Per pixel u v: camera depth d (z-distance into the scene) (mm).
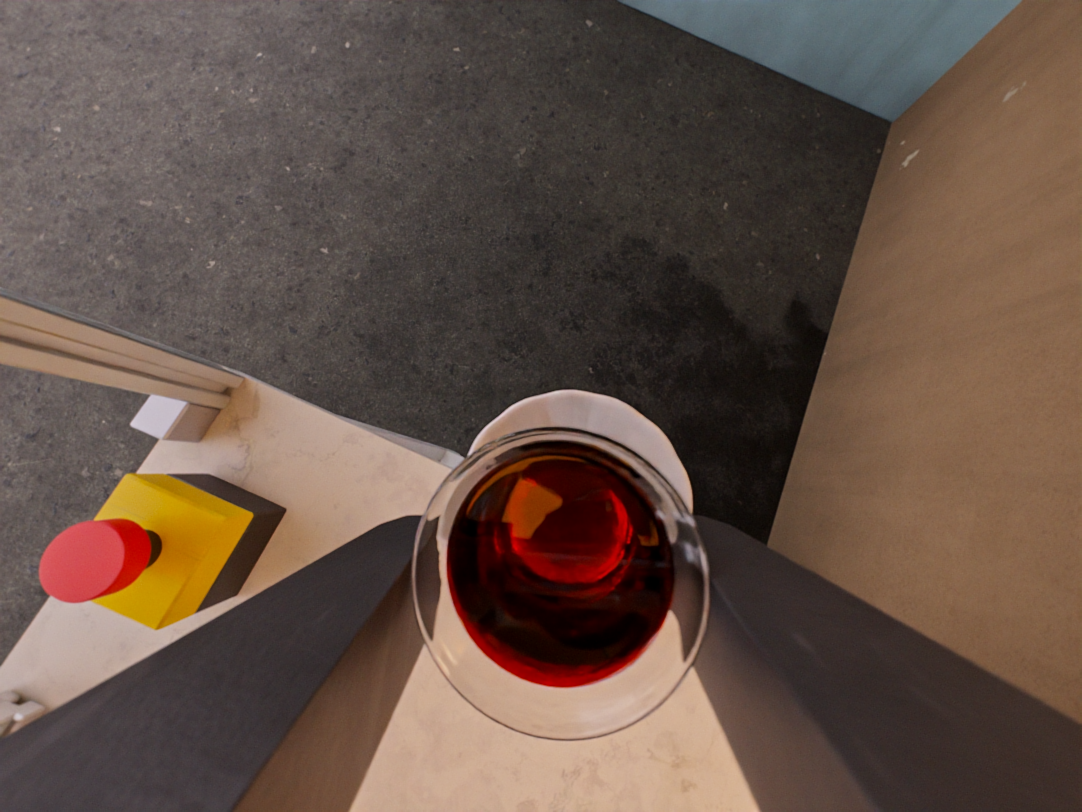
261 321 1181
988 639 606
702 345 1289
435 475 265
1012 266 827
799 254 1392
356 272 1238
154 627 187
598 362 1246
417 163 1336
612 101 1460
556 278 1293
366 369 1178
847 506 957
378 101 1373
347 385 1164
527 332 1246
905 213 1231
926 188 1189
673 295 1317
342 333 1194
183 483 219
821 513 1026
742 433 1238
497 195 1338
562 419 152
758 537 1175
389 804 225
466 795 229
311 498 255
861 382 1093
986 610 623
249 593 241
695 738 246
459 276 1265
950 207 1063
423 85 1403
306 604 58
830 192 1459
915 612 716
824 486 1056
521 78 1445
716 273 1348
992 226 914
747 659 52
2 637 969
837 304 1364
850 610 57
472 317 1240
